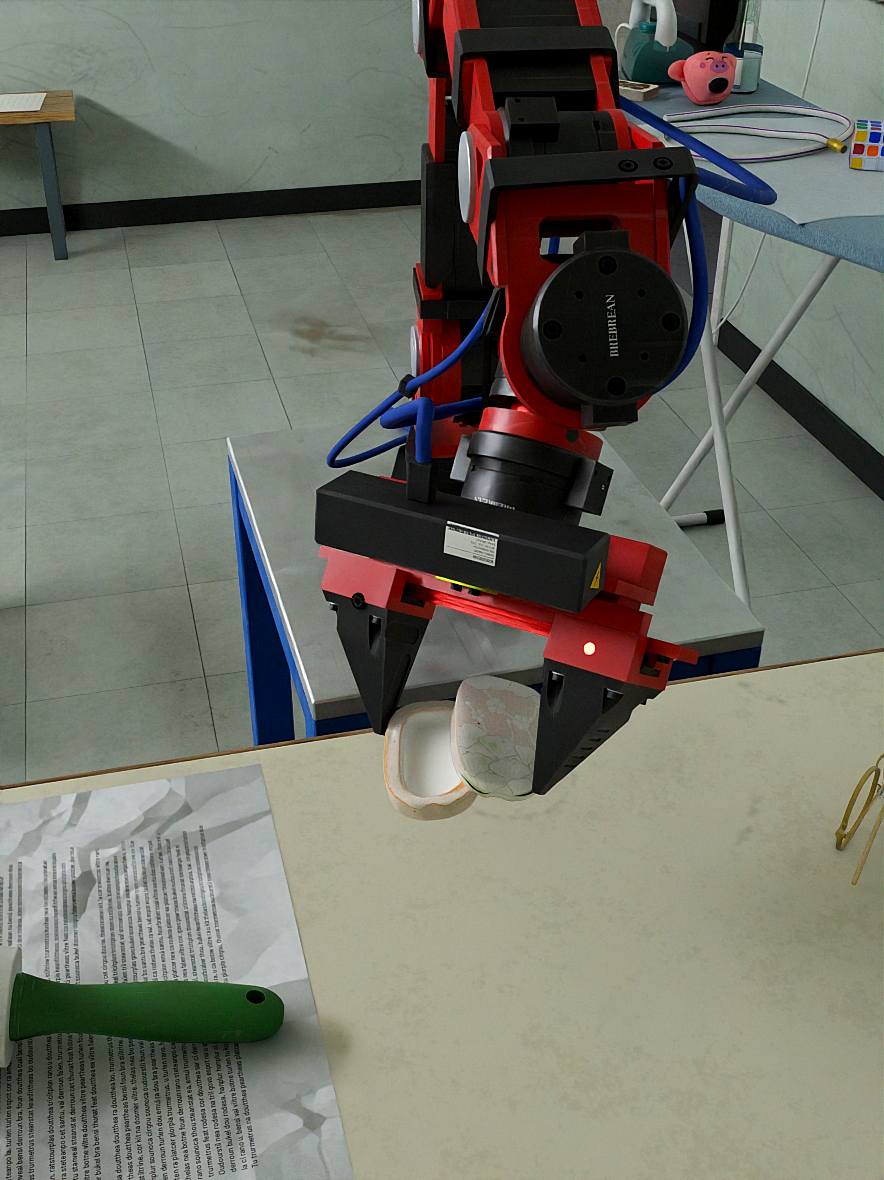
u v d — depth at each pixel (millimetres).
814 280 1974
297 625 918
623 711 585
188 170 4359
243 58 4215
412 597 653
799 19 2962
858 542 2732
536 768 601
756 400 3298
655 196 570
